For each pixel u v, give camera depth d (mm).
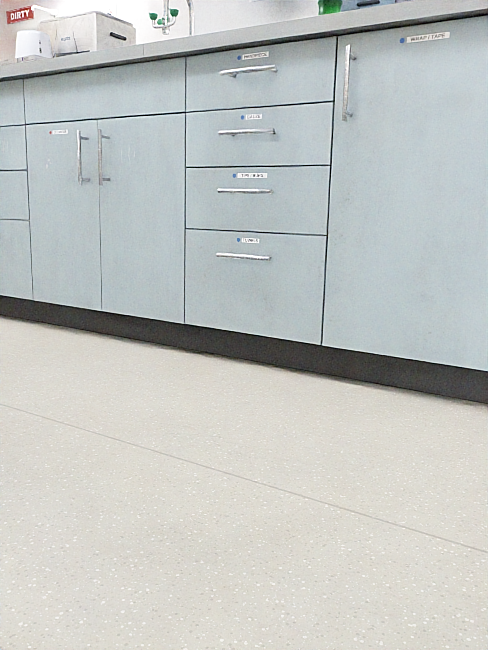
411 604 704
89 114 1893
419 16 1299
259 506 925
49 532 836
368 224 1462
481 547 828
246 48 1565
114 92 1825
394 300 1456
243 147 1615
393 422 1311
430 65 1330
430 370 1515
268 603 698
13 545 802
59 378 1572
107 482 991
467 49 1285
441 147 1344
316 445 1171
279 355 1747
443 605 703
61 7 2693
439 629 663
